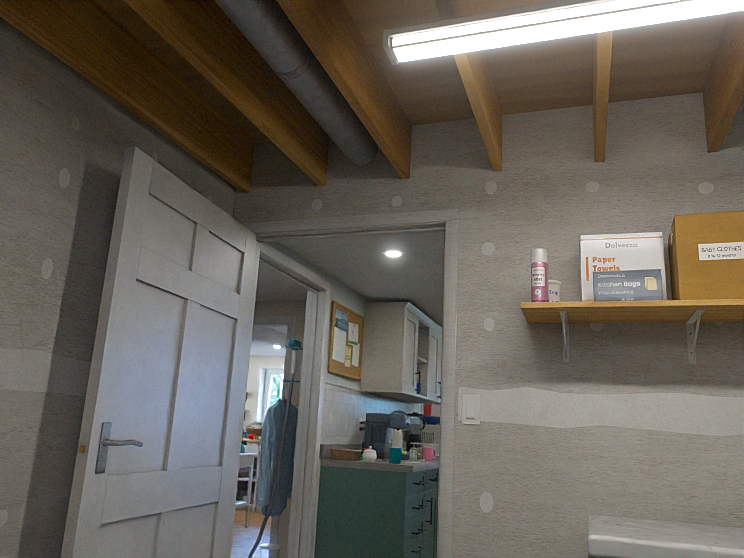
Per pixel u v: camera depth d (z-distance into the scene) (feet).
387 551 11.850
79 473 5.961
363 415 15.374
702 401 7.120
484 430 7.838
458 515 7.694
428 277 13.355
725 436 6.964
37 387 6.288
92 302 7.027
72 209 6.789
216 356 8.496
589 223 8.032
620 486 7.187
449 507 7.708
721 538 5.613
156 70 7.803
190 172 8.870
